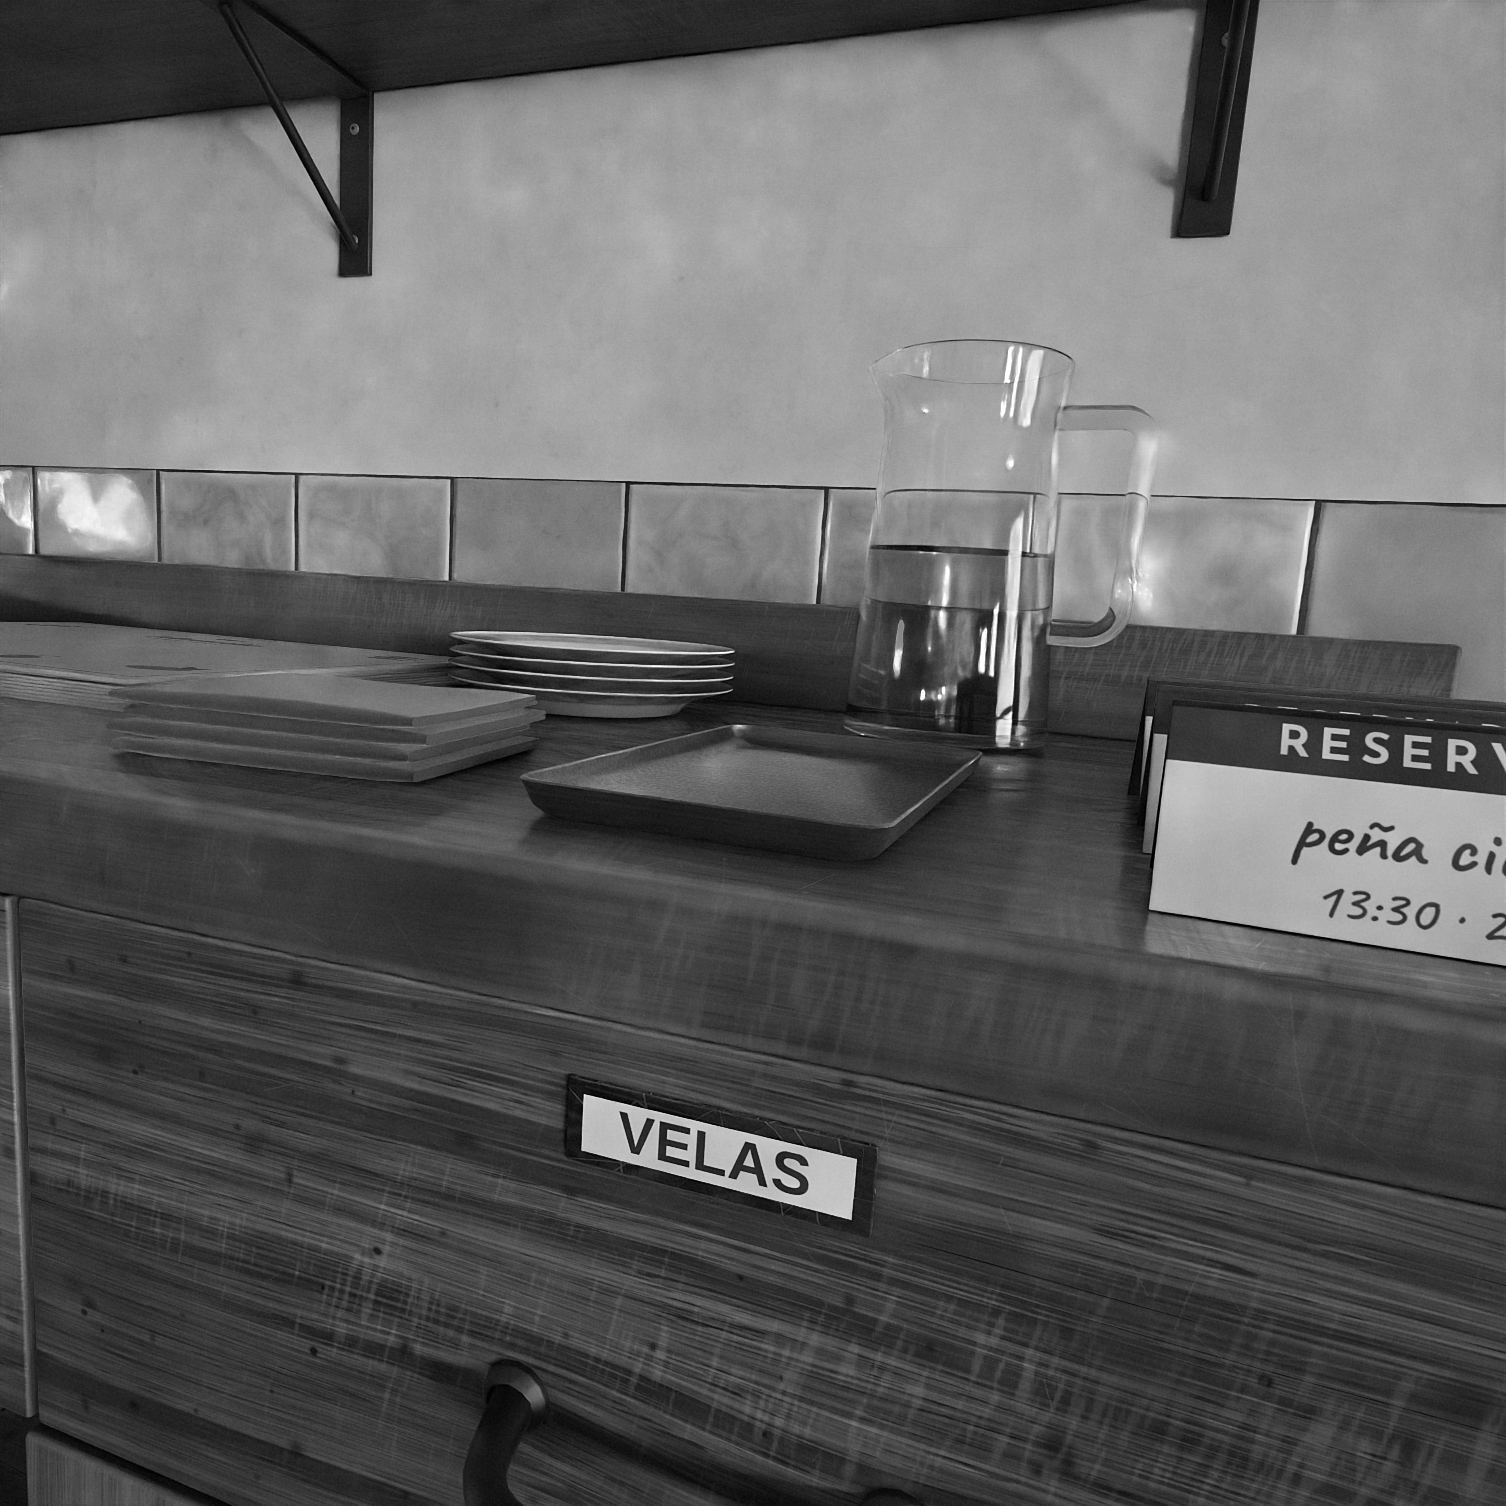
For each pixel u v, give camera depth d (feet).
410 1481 1.010
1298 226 1.931
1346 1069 0.658
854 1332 0.833
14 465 3.074
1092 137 2.026
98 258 2.878
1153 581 2.084
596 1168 0.896
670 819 0.937
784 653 2.221
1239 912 0.786
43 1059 1.113
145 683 1.515
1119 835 1.093
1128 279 2.035
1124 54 1.991
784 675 2.227
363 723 1.121
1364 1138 0.659
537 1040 0.901
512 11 2.134
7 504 3.102
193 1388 1.096
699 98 2.272
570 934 0.835
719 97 2.257
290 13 2.197
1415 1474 0.706
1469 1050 0.634
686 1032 0.814
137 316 2.856
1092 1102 0.713
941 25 2.093
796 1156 0.825
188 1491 1.137
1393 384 1.911
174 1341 1.097
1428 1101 0.645
